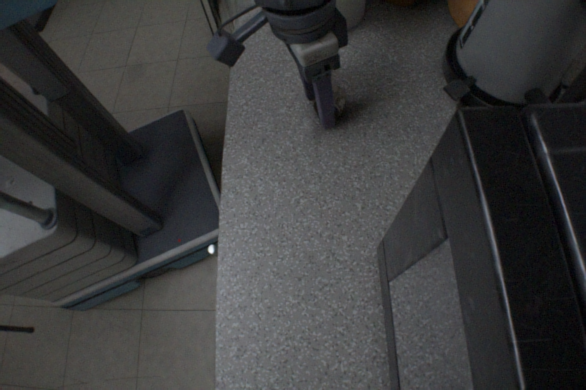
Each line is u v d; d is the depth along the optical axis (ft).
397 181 1.390
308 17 0.945
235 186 1.412
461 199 0.454
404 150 1.450
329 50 1.054
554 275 0.352
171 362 3.716
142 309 3.991
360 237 1.299
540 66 1.218
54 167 2.184
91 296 3.555
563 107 0.442
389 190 1.375
